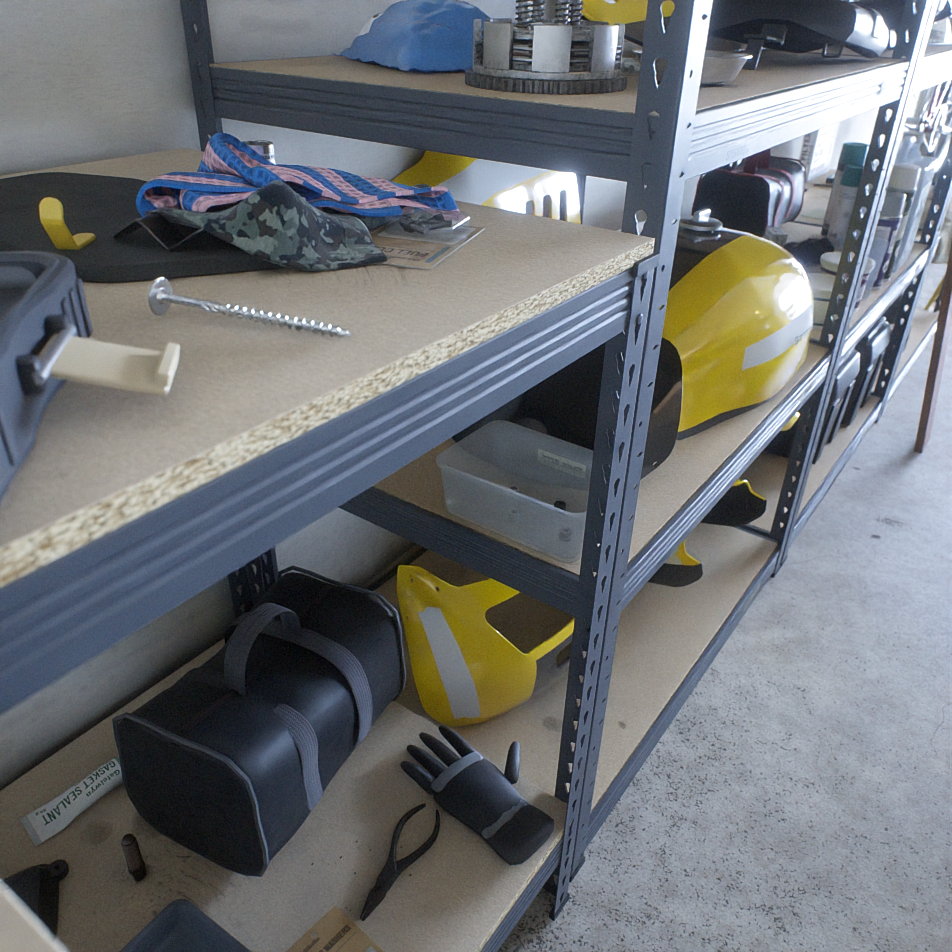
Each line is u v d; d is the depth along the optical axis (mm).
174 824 951
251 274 555
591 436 1193
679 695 1358
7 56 793
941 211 2101
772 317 1228
